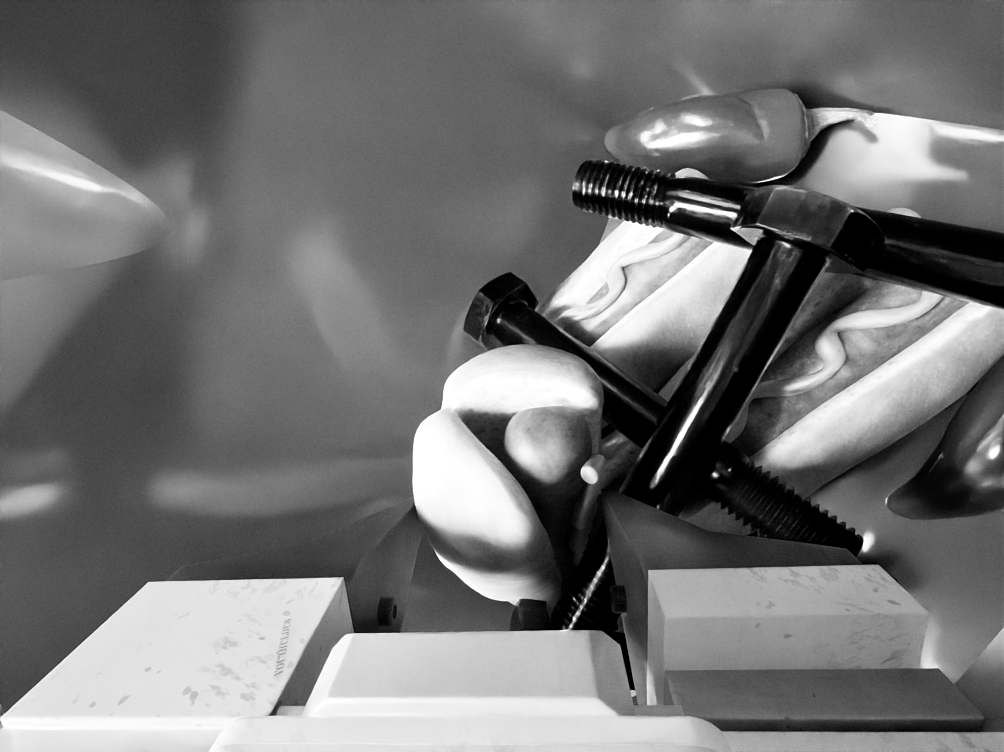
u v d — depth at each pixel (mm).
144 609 86
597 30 198
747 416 173
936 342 151
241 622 81
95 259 161
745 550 93
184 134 162
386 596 113
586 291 215
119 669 74
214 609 85
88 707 68
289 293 201
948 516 163
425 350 241
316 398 225
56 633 161
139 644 78
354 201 198
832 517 144
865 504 200
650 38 196
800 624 74
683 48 195
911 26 139
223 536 205
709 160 193
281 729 51
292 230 192
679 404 144
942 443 161
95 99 145
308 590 88
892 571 196
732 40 178
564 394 124
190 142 164
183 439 202
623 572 113
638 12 181
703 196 162
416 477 128
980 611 182
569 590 162
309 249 198
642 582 91
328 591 87
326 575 95
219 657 74
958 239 132
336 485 241
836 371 159
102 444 183
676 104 195
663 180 170
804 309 170
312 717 52
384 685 53
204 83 160
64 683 72
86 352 170
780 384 166
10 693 146
